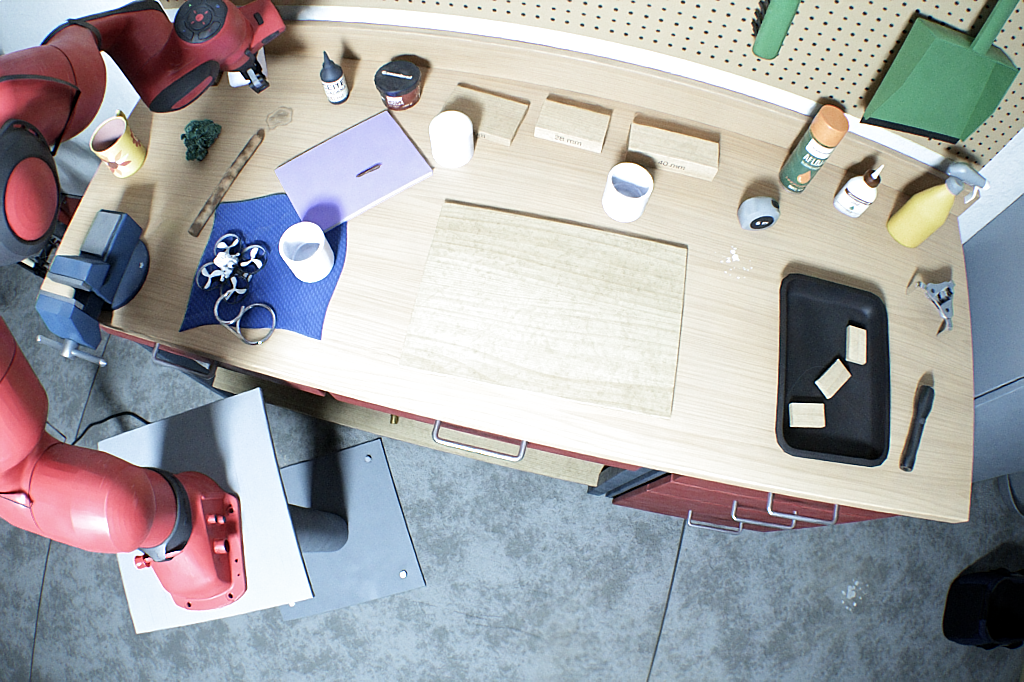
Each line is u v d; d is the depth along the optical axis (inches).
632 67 37.52
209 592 30.18
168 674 59.16
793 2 24.79
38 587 61.57
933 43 22.15
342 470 67.30
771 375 34.37
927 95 27.25
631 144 37.69
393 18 38.54
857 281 36.41
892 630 59.98
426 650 61.35
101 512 18.75
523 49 38.09
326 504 66.05
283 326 35.41
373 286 36.24
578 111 39.12
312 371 34.59
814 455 31.41
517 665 60.80
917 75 26.17
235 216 37.93
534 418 33.70
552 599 63.19
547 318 35.04
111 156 36.55
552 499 66.75
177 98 25.83
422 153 39.31
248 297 36.06
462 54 39.83
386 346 35.05
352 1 36.61
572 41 37.36
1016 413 35.98
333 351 34.96
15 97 14.15
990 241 37.76
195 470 34.05
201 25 23.37
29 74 14.58
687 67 36.65
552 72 39.64
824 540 64.36
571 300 35.38
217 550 30.47
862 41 28.21
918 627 59.75
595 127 38.68
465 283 35.74
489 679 60.28
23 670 57.26
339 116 40.52
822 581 62.74
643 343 34.54
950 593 59.52
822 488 32.13
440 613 62.73
